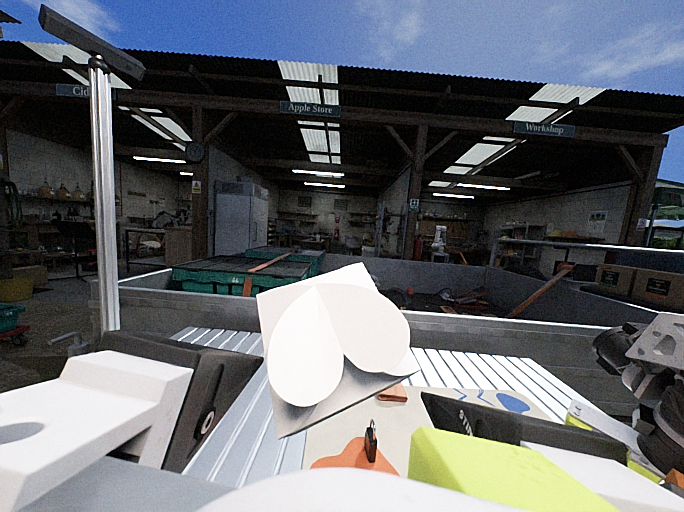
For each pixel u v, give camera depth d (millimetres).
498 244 6674
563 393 541
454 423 75
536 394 524
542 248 5171
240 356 77
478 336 768
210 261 1149
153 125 4397
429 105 3473
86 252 4796
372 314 97
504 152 4312
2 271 2590
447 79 2967
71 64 3031
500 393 512
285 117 3472
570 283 1458
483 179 4694
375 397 468
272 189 6801
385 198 5859
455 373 580
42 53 3059
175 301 761
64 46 2935
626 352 235
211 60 2965
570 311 1385
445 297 2116
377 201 7420
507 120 3347
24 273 2969
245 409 416
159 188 6730
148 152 4707
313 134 4608
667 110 3151
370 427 352
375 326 94
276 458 334
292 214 7549
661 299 1694
